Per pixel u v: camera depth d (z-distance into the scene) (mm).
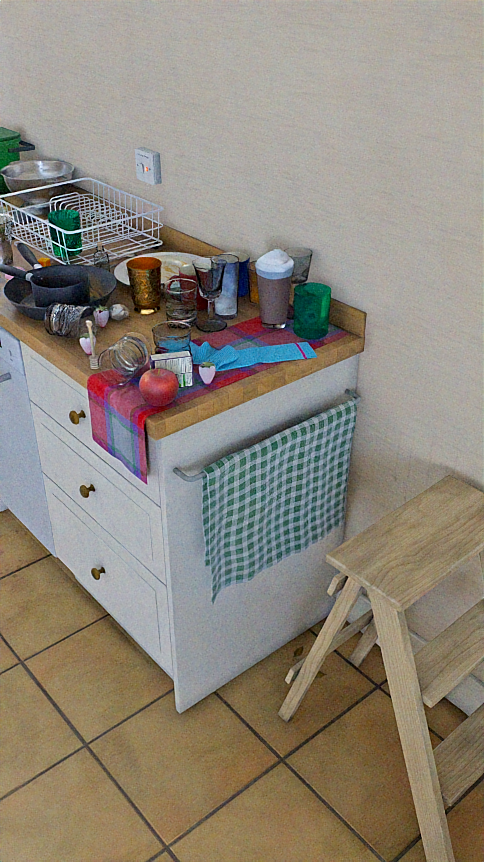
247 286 2102
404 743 1657
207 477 1717
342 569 1564
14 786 1932
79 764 1982
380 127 1667
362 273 1853
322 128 1790
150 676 2207
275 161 1943
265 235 2068
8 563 2584
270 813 1875
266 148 1951
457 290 1663
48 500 2305
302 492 1922
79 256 2290
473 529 1651
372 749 2017
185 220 2315
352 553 1590
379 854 1796
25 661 2251
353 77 1675
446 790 1671
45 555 2617
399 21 1544
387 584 1518
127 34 2215
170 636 1970
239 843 1816
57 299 1971
